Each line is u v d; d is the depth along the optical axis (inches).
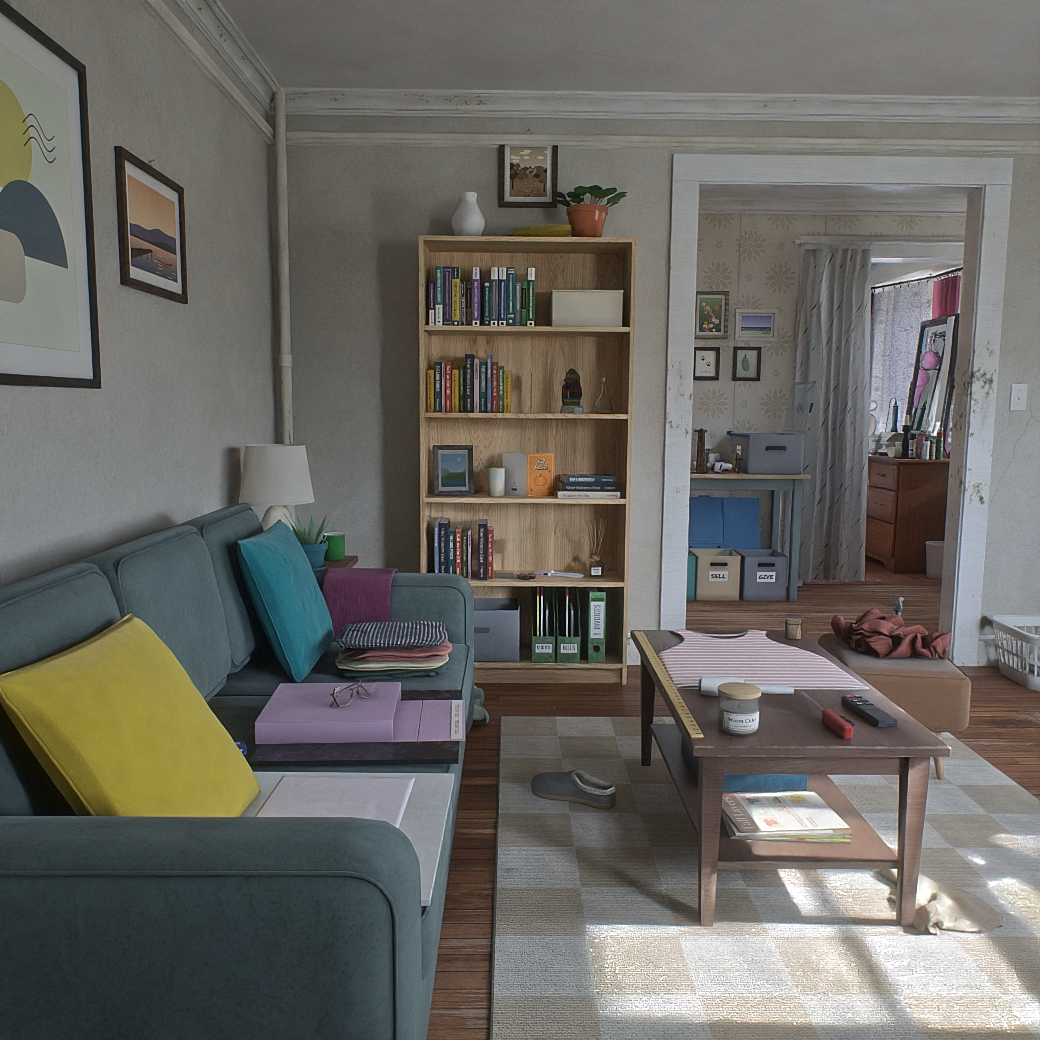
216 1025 41.34
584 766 113.18
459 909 81.26
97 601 61.20
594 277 149.71
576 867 88.37
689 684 90.58
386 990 42.12
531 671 147.68
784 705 85.28
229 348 127.61
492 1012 67.17
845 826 83.73
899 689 107.47
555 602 154.13
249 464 122.71
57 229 78.38
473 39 124.63
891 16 116.23
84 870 41.60
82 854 42.09
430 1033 65.19
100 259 87.34
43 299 76.12
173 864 41.79
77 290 82.08
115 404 90.87
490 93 144.74
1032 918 80.15
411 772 69.63
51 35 77.78
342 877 41.64
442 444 152.82
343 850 42.50
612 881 85.82
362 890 41.46
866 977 71.64
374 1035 42.00
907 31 120.81
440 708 81.54
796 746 75.06
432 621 99.73
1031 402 154.64
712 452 226.78
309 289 150.84
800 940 76.55
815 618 194.99
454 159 148.55
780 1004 68.31
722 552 220.85
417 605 107.80
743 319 222.49
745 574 210.86
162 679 56.96
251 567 88.64
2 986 41.10
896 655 111.09
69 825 44.35
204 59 113.25
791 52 128.26
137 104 95.73
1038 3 112.17
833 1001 68.71
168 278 103.87
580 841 93.66
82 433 83.90
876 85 141.07
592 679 147.98
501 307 141.93
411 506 155.56
